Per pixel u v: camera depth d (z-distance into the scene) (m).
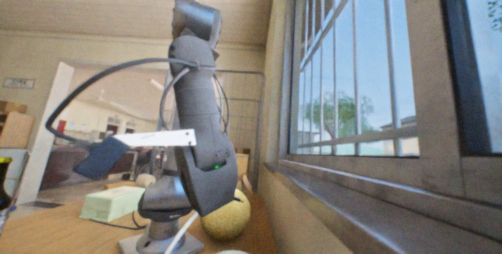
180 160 0.247
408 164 0.220
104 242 0.384
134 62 0.144
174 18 0.234
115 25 2.498
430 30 0.178
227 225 0.394
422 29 0.186
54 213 0.505
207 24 0.247
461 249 0.096
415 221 0.138
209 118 0.243
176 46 0.224
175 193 0.382
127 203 0.544
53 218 0.474
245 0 1.899
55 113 0.142
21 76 2.650
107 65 2.654
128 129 11.069
